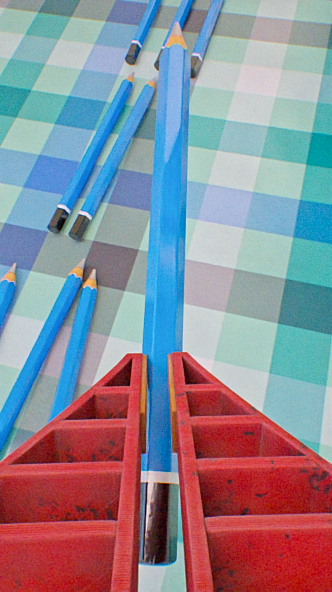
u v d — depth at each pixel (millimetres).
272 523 68
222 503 82
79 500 81
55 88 424
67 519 82
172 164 147
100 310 322
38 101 417
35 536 66
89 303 314
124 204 362
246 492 81
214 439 93
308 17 453
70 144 393
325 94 406
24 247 348
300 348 303
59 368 304
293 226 346
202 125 396
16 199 369
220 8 457
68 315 321
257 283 326
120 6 474
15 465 81
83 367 304
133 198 364
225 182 367
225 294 323
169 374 113
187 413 95
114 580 59
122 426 92
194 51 423
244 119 397
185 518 72
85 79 428
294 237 342
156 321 127
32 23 467
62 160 385
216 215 354
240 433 93
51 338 306
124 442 93
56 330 309
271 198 358
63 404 283
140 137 393
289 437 87
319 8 458
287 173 369
